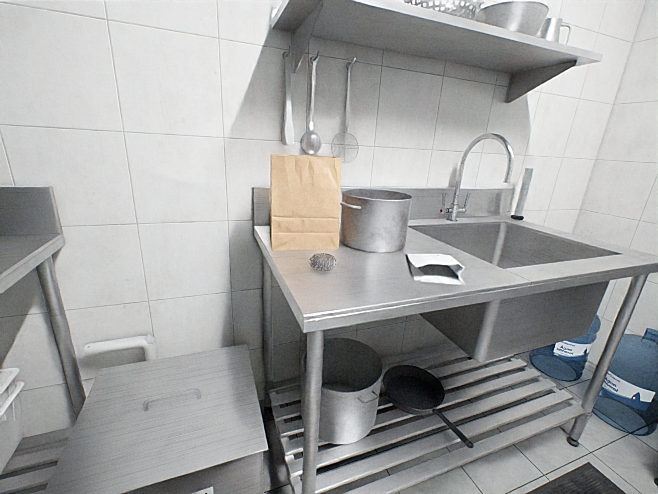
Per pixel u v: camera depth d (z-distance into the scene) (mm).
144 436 806
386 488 966
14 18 809
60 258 1013
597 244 1218
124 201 1028
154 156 1018
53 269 973
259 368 1431
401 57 1212
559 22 1190
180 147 1037
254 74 1048
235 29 989
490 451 1109
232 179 1129
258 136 1114
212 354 1125
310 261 810
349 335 1565
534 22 1060
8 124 869
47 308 1046
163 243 1112
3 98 848
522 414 1272
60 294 1007
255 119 1093
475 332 1014
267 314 1282
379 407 1270
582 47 1521
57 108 895
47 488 677
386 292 711
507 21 1059
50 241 913
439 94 1322
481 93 1396
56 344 1091
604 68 1619
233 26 984
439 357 1593
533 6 1031
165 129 1006
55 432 1083
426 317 1248
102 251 1051
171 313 1203
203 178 1092
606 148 1771
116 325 1143
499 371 1516
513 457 1303
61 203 968
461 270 792
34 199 927
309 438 754
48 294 976
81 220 1001
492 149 1520
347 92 1162
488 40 1020
